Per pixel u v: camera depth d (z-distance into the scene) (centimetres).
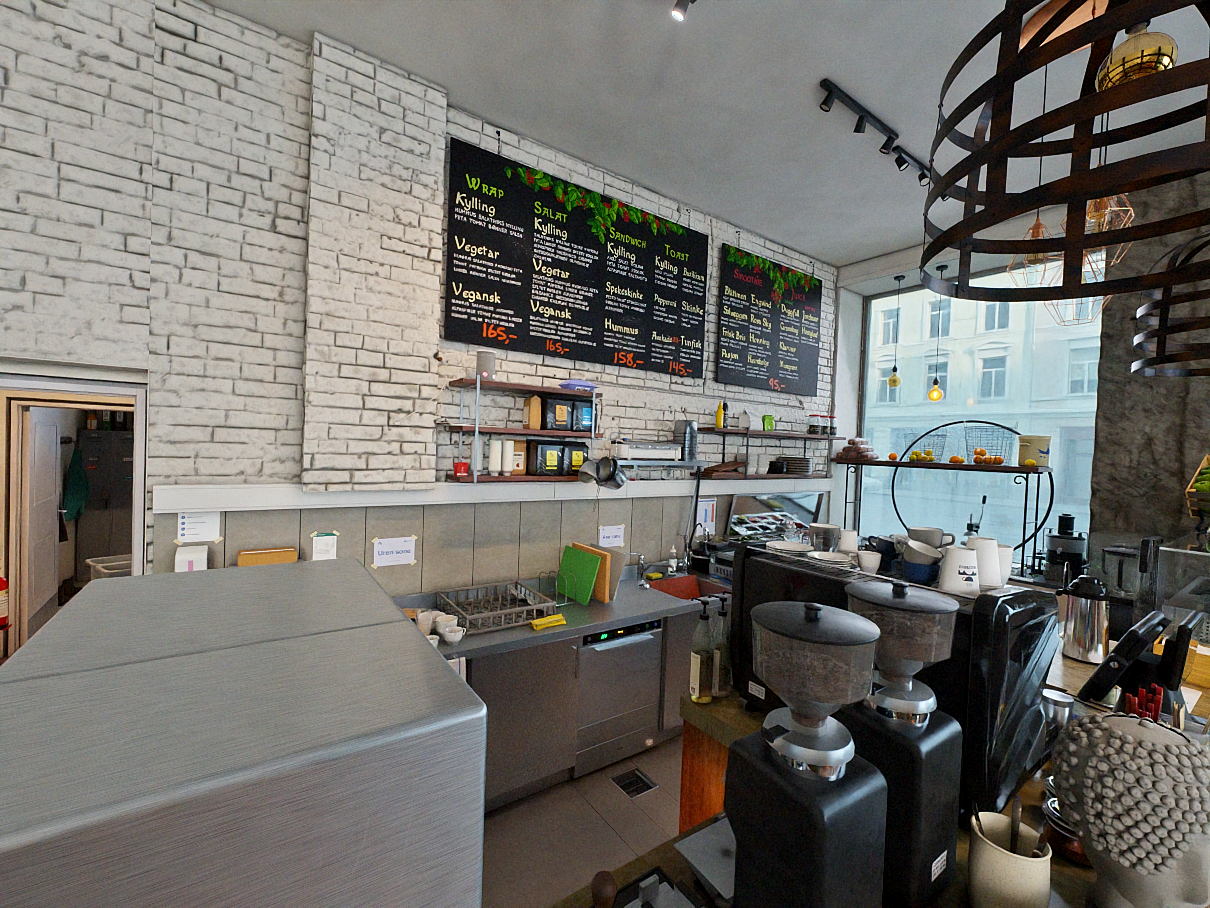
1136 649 146.9
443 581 297.2
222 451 236.4
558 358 336.1
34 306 200.6
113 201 212.1
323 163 244.7
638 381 375.6
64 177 204.2
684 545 395.9
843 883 76.3
